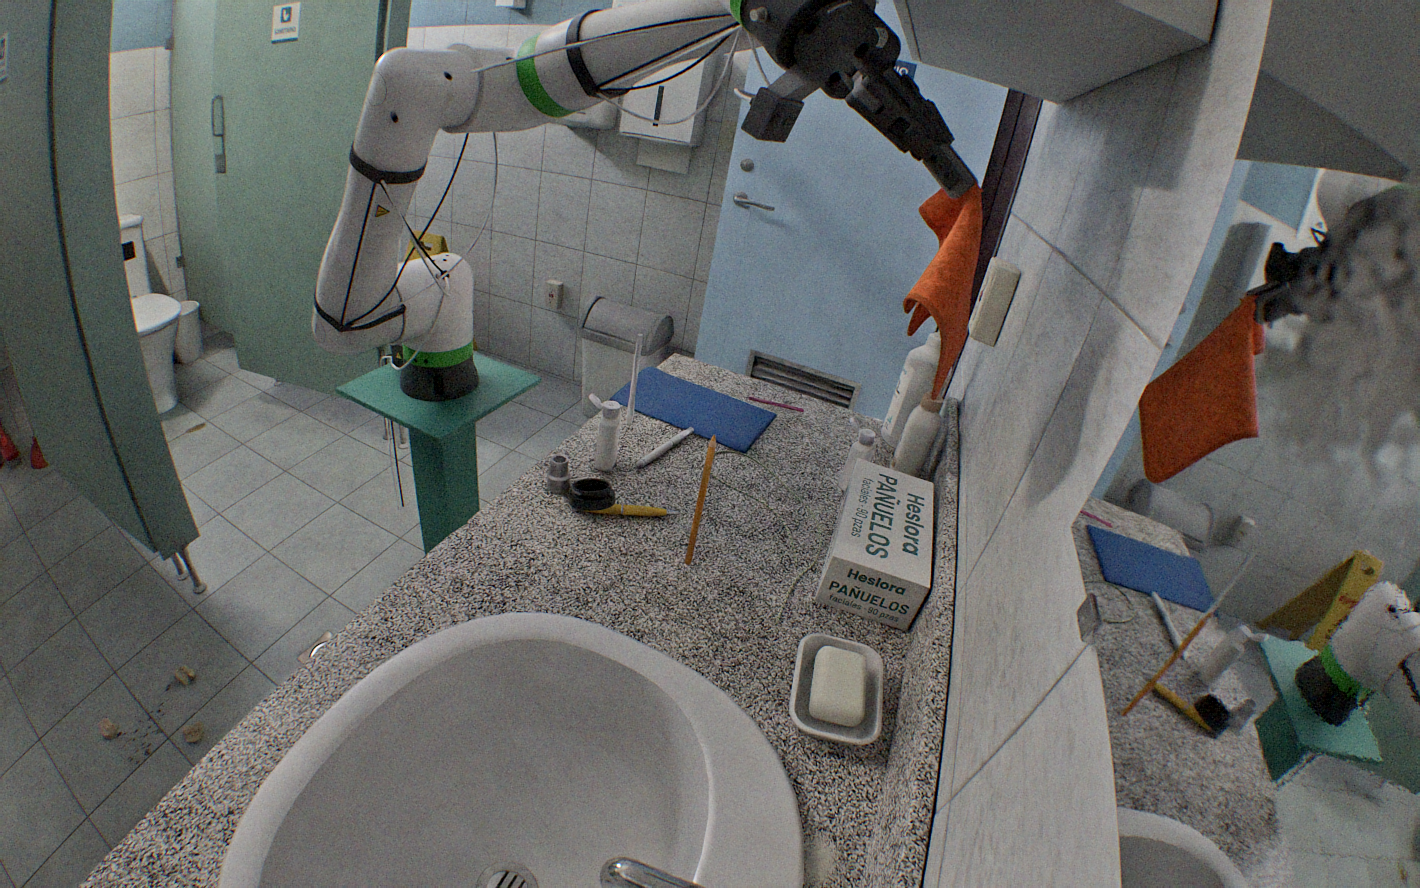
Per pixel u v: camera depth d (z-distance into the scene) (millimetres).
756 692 555
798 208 1909
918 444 880
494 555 646
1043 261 648
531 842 502
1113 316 376
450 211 2577
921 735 437
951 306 384
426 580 593
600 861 498
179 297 2301
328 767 394
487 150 2366
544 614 570
